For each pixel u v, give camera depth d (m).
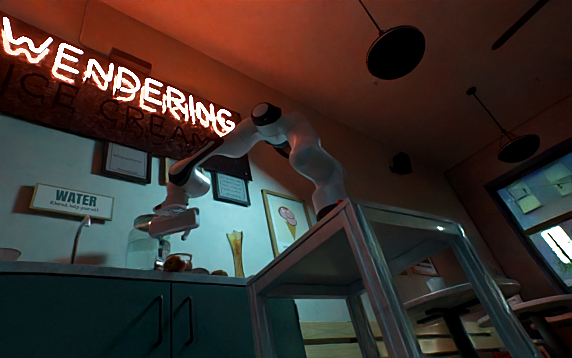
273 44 3.270
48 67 1.973
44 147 1.720
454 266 3.902
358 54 3.548
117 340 0.920
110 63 2.300
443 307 1.472
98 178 1.800
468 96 4.388
